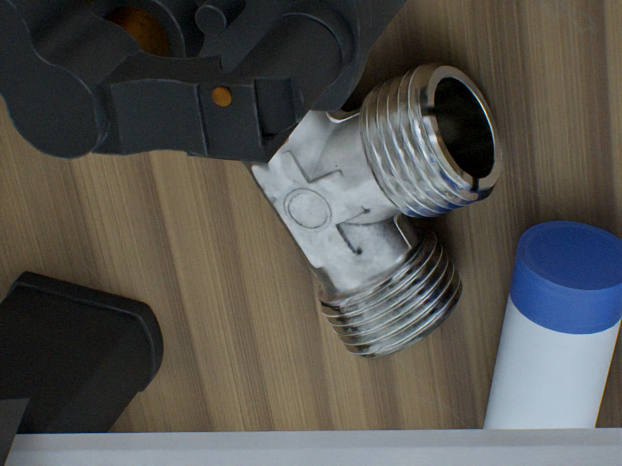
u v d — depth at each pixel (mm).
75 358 269
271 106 133
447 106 233
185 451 79
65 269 284
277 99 133
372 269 236
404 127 219
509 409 243
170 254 273
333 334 269
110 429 302
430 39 232
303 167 230
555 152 234
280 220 239
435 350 263
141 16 144
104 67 135
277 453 79
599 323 230
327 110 148
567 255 232
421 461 78
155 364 283
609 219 237
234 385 284
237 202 261
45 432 254
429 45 233
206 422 292
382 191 224
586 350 232
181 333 282
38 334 274
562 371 234
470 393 265
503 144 237
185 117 134
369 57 237
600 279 228
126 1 145
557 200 239
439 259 240
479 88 233
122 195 270
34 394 261
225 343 279
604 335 232
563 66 226
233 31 148
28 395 261
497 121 235
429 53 233
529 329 233
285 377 278
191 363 285
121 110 134
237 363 281
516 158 237
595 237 236
